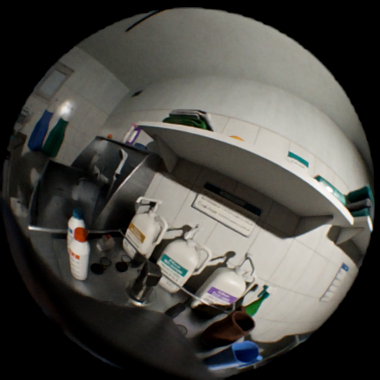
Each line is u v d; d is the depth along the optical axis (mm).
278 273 364
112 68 753
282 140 464
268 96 519
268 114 510
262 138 511
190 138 347
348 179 203
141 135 856
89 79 653
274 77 407
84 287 185
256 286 390
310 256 303
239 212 490
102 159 1027
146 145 802
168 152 559
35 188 244
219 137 274
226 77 685
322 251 267
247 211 477
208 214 540
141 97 1092
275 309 289
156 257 610
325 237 277
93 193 979
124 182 530
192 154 494
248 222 467
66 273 169
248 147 242
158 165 686
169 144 508
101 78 812
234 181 536
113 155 936
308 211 275
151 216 537
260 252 429
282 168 210
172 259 421
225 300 313
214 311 312
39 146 513
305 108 386
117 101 1372
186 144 414
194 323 258
